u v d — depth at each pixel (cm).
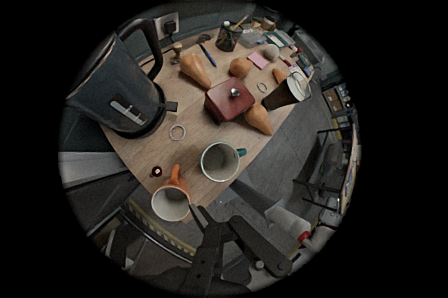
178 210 21.0
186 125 28.1
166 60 27.5
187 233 109.2
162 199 22.2
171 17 17.0
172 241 104.8
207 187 28.4
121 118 14.9
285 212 38.5
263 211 44.6
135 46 19.7
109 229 73.7
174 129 27.5
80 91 5.8
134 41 17.9
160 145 26.7
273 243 132.8
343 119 154.0
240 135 30.7
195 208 9.6
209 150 28.2
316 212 159.8
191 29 26.7
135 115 17.0
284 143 138.8
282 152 137.4
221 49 30.6
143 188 103.2
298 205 143.9
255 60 32.5
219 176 22.3
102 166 23.1
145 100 17.3
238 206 122.1
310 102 161.2
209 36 30.6
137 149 25.4
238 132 30.7
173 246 104.7
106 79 7.9
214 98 22.8
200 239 111.5
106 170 23.8
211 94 22.7
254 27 33.7
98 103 9.2
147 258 95.0
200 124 28.8
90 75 5.6
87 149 32.6
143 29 9.3
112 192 38.9
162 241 102.6
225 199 118.1
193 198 27.6
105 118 12.5
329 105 175.0
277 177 134.4
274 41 36.8
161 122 26.3
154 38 12.5
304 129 150.7
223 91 23.3
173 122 27.5
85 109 8.5
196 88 29.0
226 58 31.3
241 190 77.8
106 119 12.9
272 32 35.9
